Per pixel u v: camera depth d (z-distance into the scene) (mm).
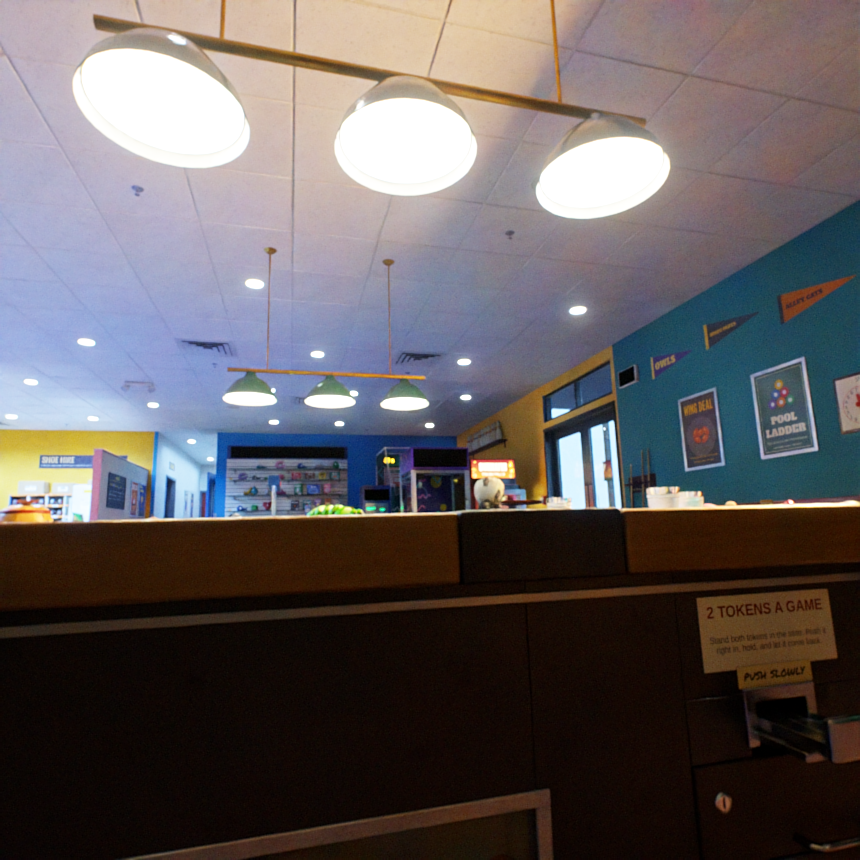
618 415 6423
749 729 642
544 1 2251
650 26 2379
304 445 11777
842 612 712
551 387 8097
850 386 3404
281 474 11399
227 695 514
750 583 680
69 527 487
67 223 3723
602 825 584
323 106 2769
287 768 516
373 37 2391
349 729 536
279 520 534
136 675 498
